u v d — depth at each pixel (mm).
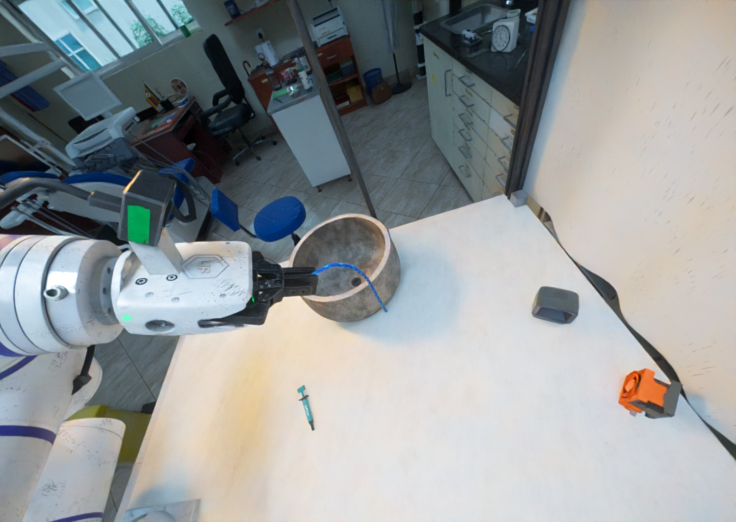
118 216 2025
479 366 589
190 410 740
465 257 767
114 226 2216
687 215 404
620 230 519
